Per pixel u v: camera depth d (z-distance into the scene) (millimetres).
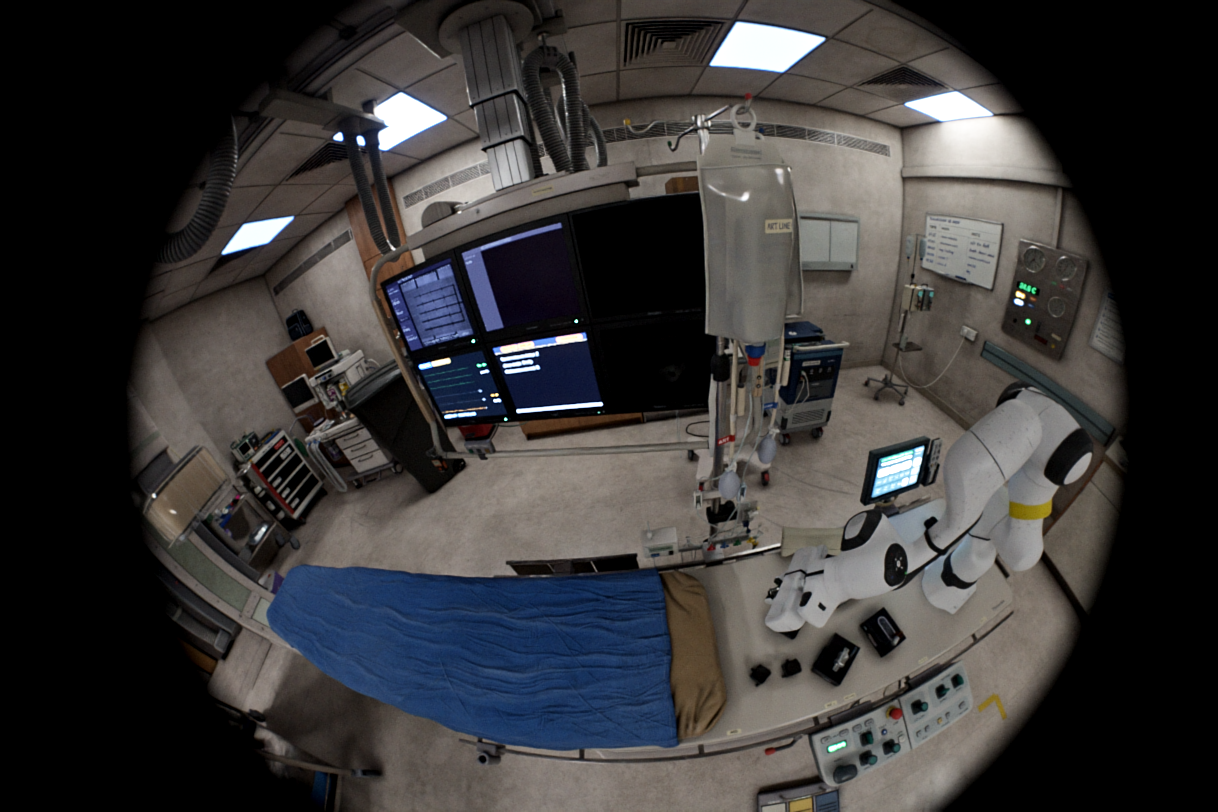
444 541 1984
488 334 1033
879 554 342
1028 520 267
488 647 620
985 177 923
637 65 1146
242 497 1423
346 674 485
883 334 2861
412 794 539
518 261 872
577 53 940
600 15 643
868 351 2996
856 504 1685
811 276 2530
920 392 2470
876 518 412
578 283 902
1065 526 591
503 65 502
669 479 2235
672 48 966
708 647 579
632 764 786
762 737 538
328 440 2124
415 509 2307
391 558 1854
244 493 1477
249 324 1833
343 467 3100
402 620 671
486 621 685
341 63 333
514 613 703
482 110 591
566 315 971
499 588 773
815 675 499
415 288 938
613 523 1976
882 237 2218
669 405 1137
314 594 711
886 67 699
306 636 556
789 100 1543
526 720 460
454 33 394
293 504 2110
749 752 749
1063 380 792
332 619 637
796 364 1887
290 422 2487
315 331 2359
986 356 1521
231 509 1276
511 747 852
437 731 869
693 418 2827
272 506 1863
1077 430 142
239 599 628
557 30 544
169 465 300
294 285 2129
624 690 517
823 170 1915
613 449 1162
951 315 1846
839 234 2195
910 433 2067
